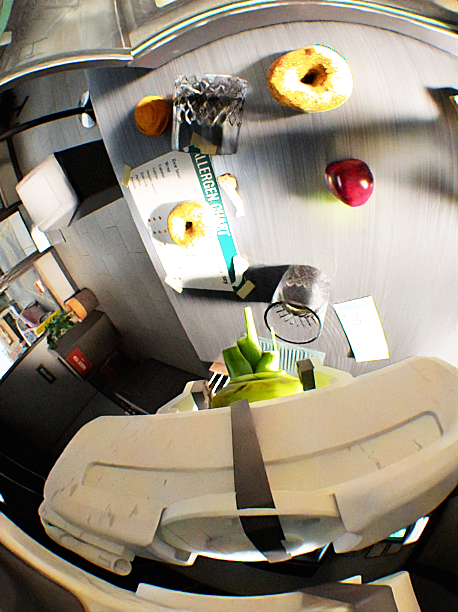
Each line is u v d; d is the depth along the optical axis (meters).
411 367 0.082
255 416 0.090
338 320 0.375
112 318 3.567
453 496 0.793
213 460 0.070
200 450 0.077
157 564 1.234
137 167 0.359
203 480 0.064
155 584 0.665
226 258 0.405
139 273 2.277
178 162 0.321
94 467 0.073
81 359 3.135
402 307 0.296
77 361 3.070
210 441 0.081
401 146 0.174
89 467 0.072
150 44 0.144
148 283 2.314
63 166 0.880
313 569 0.763
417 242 0.231
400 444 0.051
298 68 0.151
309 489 0.050
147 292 2.440
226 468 0.067
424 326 0.291
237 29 0.137
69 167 0.913
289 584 0.821
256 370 0.163
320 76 0.150
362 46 0.107
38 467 1.950
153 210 0.409
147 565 1.101
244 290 0.434
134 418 0.106
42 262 2.921
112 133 0.329
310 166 0.246
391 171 0.200
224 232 0.371
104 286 2.928
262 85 0.200
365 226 0.258
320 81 0.153
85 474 0.067
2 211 2.171
